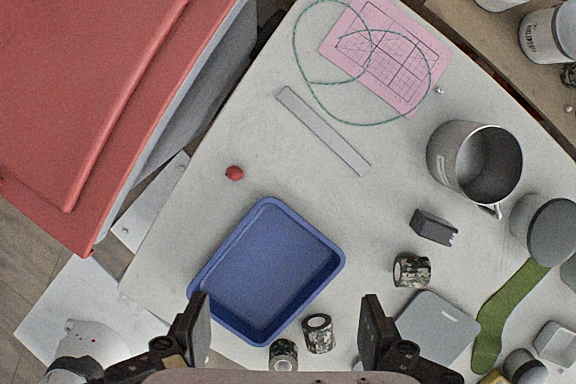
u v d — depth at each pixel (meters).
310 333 0.609
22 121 0.464
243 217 0.617
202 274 0.597
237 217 0.617
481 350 0.662
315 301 0.649
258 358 0.678
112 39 0.441
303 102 0.571
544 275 0.637
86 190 0.510
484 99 0.570
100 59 0.447
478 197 0.524
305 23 0.549
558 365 0.639
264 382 0.114
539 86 0.678
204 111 1.028
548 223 0.524
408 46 0.552
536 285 0.644
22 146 0.472
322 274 0.616
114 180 0.507
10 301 1.565
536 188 0.602
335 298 0.648
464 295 0.647
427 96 0.571
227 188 0.606
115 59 0.447
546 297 0.651
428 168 0.594
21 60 0.445
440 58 0.555
